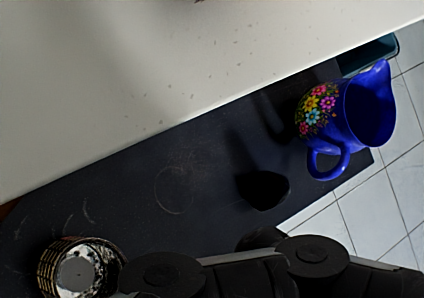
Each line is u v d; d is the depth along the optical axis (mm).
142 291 135
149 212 638
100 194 611
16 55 153
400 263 2118
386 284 137
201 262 148
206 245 671
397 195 2147
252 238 211
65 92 159
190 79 181
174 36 180
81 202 599
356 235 2008
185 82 180
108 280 574
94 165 611
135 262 146
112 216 615
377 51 2009
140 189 636
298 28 208
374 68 686
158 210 644
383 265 145
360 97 740
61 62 160
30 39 155
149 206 639
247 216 705
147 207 638
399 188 2158
